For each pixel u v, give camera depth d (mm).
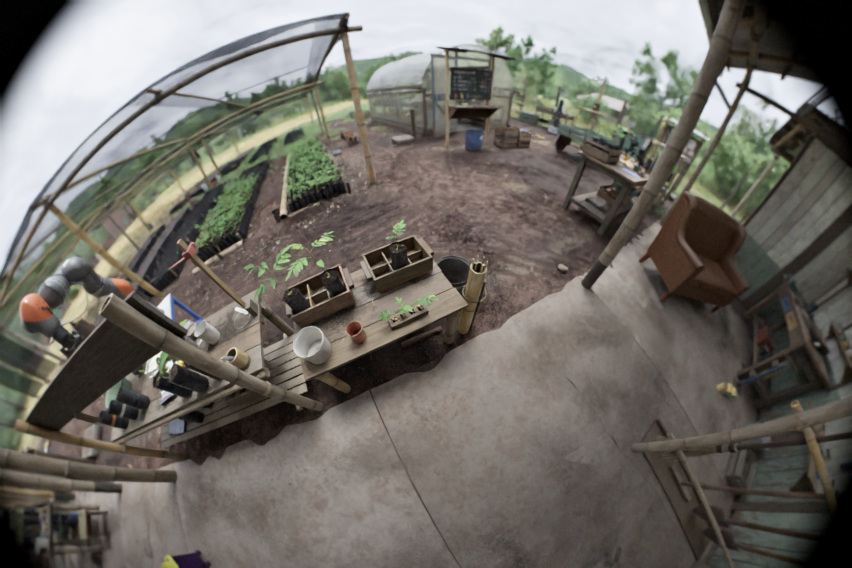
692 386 932
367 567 665
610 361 1205
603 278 1630
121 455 759
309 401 1063
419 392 1243
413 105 4313
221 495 820
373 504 887
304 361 910
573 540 630
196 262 553
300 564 639
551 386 1179
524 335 1393
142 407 559
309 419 1171
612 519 635
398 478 970
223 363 544
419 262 1041
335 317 1039
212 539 614
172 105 1023
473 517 816
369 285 1134
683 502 492
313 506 864
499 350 1352
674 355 1117
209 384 687
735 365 858
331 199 2711
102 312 177
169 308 1012
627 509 639
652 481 681
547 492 833
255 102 3613
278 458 1017
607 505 696
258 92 2637
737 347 942
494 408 1151
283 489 908
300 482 943
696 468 588
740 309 1172
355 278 1171
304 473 976
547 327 1412
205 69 752
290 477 955
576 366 1227
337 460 1029
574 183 1992
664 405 933
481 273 921
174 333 385
